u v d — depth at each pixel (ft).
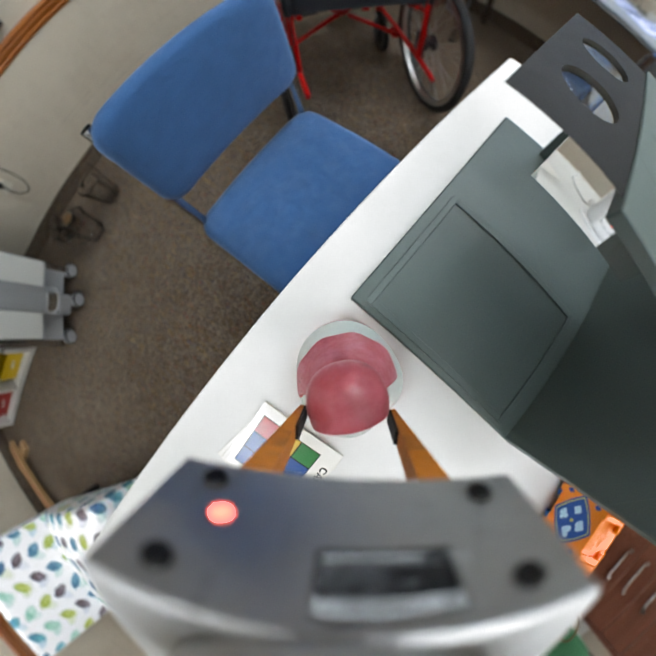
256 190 1.955
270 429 1.009
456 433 0.973
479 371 0.934
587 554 0.556
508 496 0.170
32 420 3.844
